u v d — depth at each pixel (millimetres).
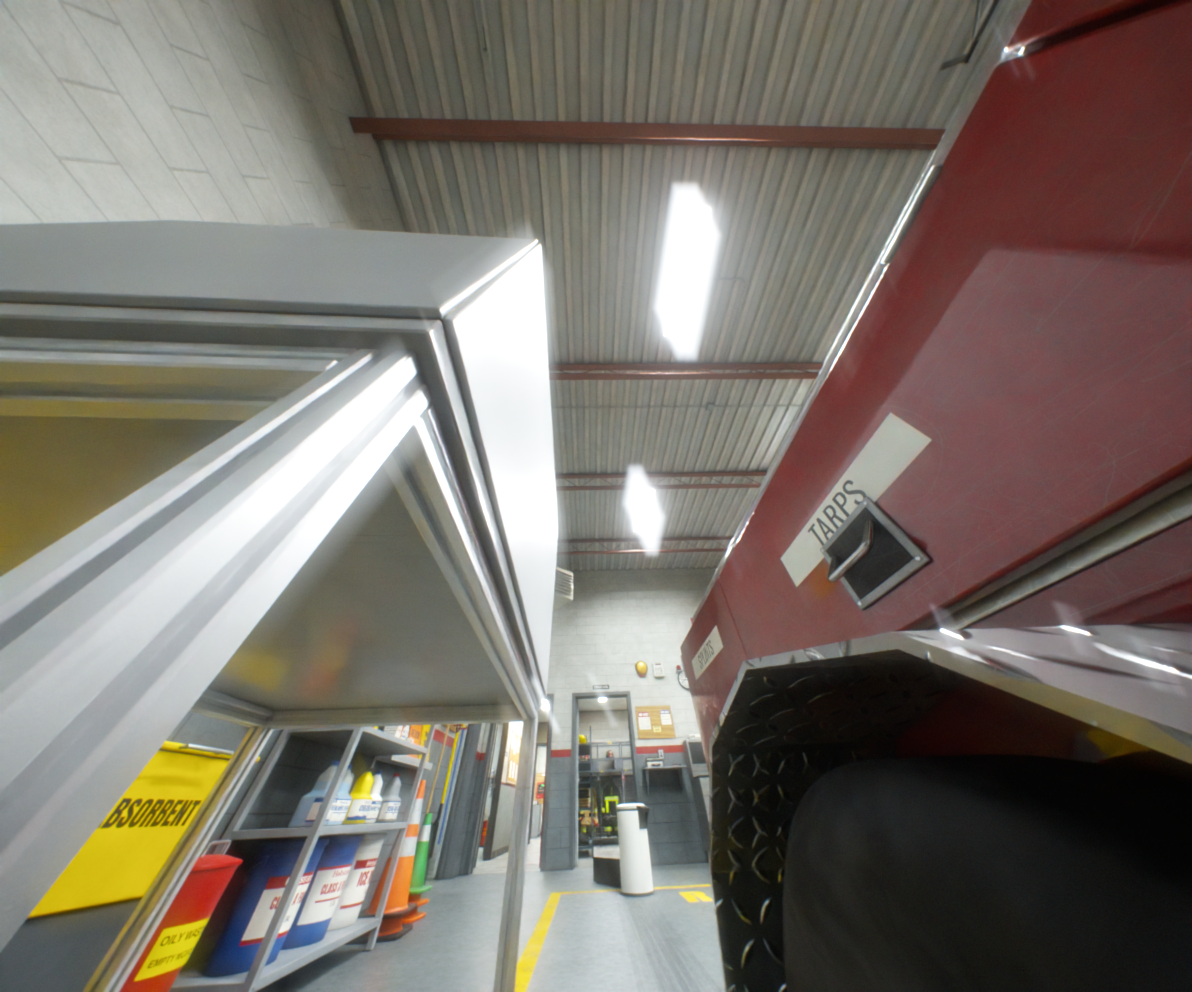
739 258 3435
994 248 268
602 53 2479
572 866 4247
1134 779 163
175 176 1381
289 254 303
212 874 1174
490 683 605
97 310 165
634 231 3250
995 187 267
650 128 2510
